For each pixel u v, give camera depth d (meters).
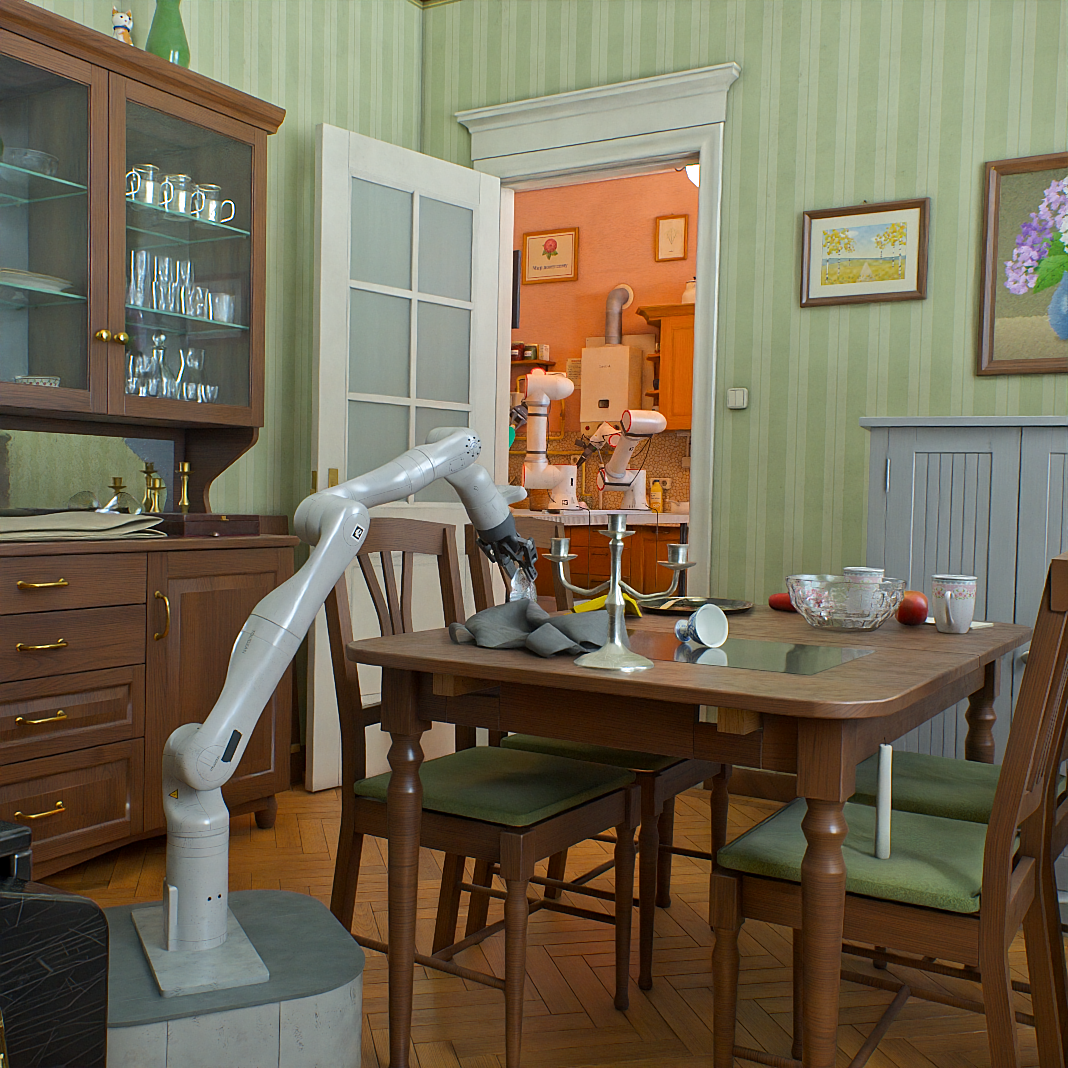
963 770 2.415
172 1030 1.626
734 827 3.695
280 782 3.550
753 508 4.064
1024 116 3.602
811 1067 1.667
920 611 2.498
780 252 4.000
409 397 4.243
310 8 4.208
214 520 3.376
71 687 2.917
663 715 1.786
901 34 3.785
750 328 4.059
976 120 3.672
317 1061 1.718
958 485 2.929
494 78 4.578
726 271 4.100
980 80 3.665
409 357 4.240
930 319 3.751
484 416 4.520
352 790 2.230
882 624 2.546
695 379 4.151
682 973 2.557
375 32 4.510
